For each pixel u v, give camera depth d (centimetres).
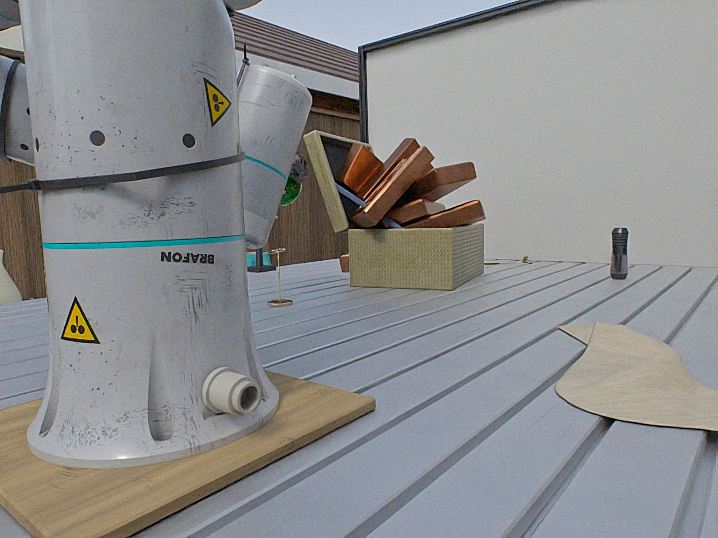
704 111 111.5
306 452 31.2
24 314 80.4
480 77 142.4
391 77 160.6
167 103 28.7
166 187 29.1
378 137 166.0
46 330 68.2
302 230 268.3
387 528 23.5
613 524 23.3
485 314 70.3
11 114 52.9
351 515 24.6
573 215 130.8
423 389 41.6
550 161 133.0
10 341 62.5
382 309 76.0
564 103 129.3
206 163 30.4
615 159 123.4
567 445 31.2
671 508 24.4
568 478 29.7
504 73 138.1
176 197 29.4
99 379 29.1
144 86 28.1
